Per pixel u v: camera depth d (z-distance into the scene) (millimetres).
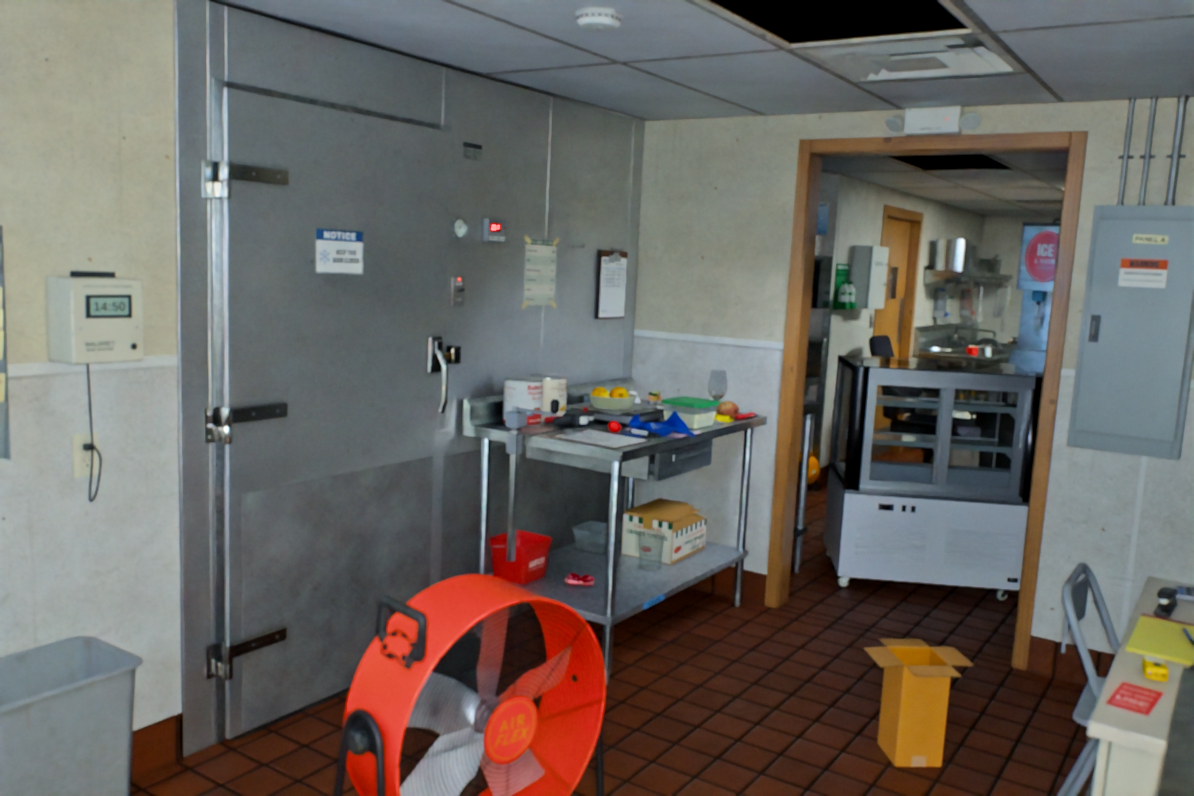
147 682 2898
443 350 3743
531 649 4006
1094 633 3881
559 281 4357
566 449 3635
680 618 4438
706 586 4817
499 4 2713
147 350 2777
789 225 4427
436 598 2415
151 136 2713
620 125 4613
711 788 3002
